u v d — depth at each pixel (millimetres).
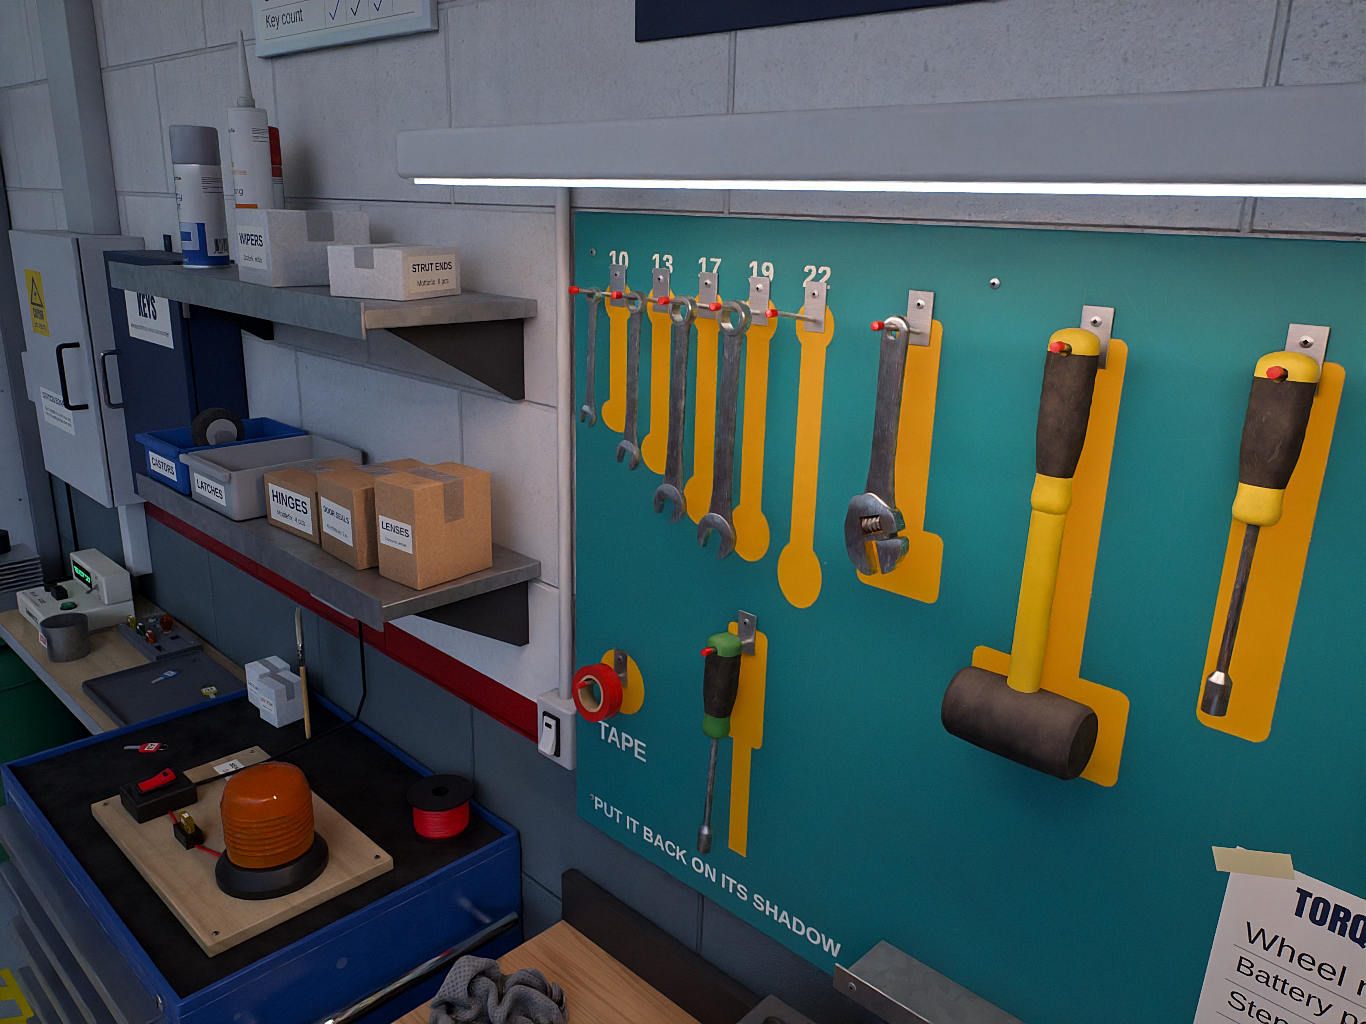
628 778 1183
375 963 1285
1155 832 754
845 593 912
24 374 2646
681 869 1147
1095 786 780
